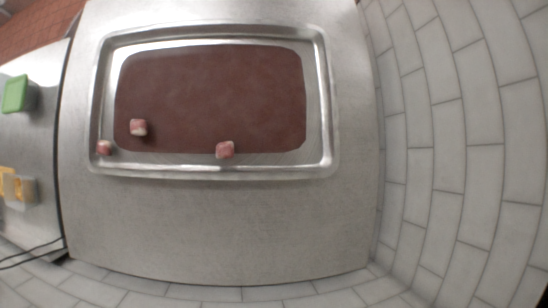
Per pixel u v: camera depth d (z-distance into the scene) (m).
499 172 0.142
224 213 0.403
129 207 0.402
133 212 0.401
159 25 0.384
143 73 0.410
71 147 0.408
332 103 0.377
